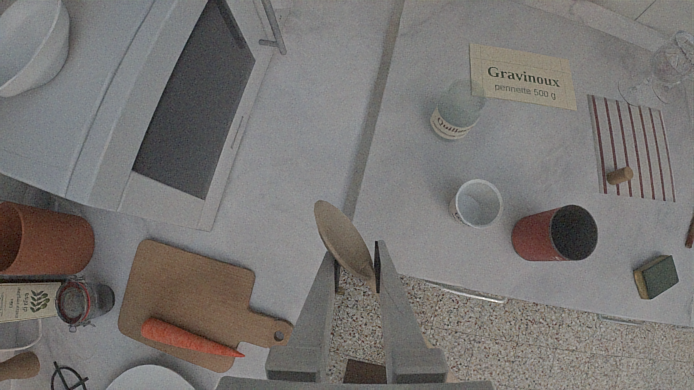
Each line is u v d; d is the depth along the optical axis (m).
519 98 0.511
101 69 0.256
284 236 0.486
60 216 0.435
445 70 0.531
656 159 0.482
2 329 0.421
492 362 1.205
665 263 0.416
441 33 0.549
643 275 0.416
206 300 0.451
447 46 0.542
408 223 0.474
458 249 0.463
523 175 0.485
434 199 0.481
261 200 0.500
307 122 0.527
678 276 0.433
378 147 0.502
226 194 0.504
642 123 0.499
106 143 0.241
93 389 0.434
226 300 0.451
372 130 0.508
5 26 0.232
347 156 0.511
